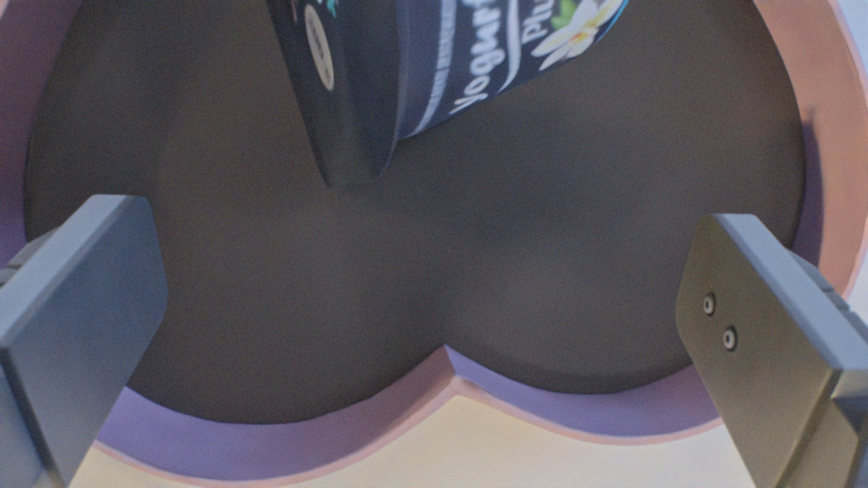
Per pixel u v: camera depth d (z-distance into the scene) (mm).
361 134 109
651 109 172
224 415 169
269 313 167
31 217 159
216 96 160
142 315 93
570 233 173
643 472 188
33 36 143
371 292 170
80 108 157
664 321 179
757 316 78
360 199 167
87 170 159
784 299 73
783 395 71
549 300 175
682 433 154
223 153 162
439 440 180
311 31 120
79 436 75
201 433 162
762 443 75
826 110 165
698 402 164
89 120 158
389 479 180
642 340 179
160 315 100
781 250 83
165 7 157
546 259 173
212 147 162
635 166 173
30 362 65
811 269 87
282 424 171
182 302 165
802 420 67
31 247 84
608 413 166
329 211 166
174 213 162
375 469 179
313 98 140
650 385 180
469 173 169
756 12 172
